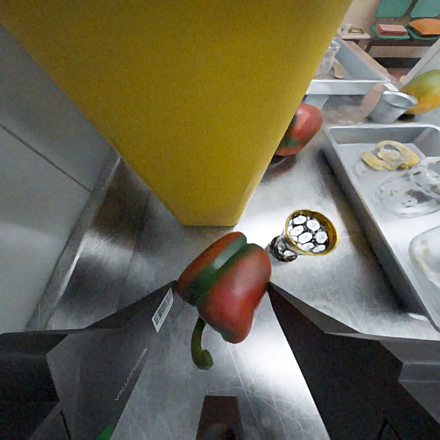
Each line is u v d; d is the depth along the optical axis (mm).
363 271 171
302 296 159
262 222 199
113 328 61
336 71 396
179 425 117
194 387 127
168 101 56
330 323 65
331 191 223
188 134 69
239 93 53
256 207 210
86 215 123
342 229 195
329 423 58
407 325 148
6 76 82
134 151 78
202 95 54
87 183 133
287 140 210
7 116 83
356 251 182
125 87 52
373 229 177
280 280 166
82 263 113
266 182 231
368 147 267
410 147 268
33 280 95
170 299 103
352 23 2196
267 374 131
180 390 126
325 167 246
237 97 55
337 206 211
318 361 63
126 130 67
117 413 61
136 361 71
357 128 247
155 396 125
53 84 105
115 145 75
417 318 143
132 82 50
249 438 115
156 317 87
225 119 62
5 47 82
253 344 141
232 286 95
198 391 126
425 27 1951
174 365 133
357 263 175
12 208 85
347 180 210
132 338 68
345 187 216
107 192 137
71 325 104
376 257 179
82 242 113
